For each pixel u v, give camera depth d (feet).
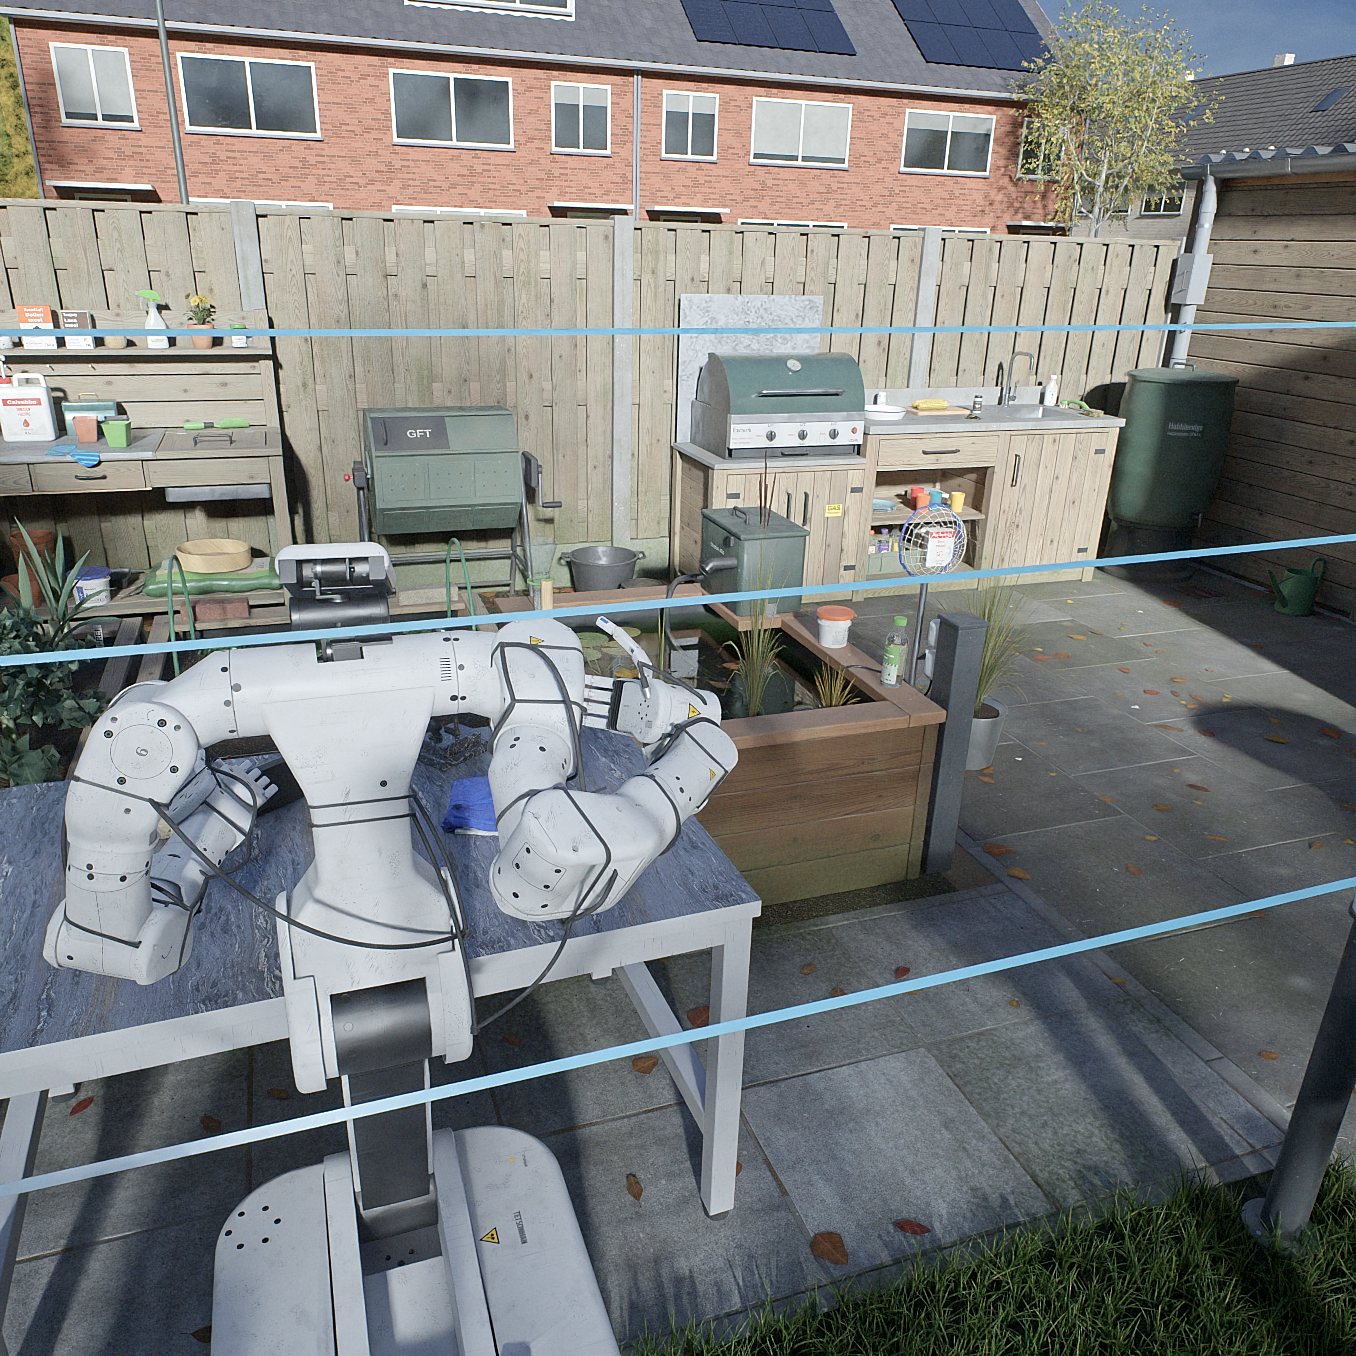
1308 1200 6.606
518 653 4.146
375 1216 5.196
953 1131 7.559
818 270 18.620
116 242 15.093
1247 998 9.011
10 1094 4.783
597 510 18.889
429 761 7.287
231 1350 4.644
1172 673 16.005
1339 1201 6.820
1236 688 15.511
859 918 9.926
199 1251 6.506
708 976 9.086
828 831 9.986
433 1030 4.501
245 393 16.123
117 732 3.780
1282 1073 8.193
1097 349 21.084
